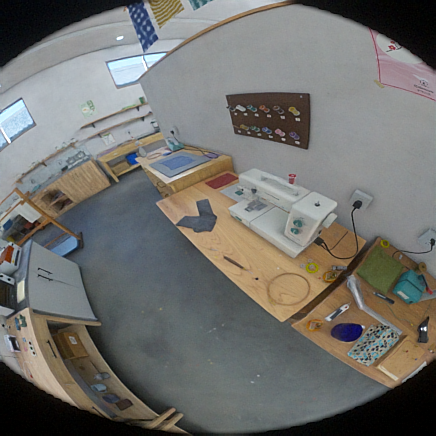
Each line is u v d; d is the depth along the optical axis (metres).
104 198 2.688
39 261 0.950
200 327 0.985
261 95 0.535
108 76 1.594
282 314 0.454
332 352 0.266
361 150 0.423
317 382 0.358
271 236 0.639
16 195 2.007
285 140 0.674
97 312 1.118
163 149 1.597
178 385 0.512
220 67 0.503
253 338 0.852
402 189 0.365
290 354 0.672
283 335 0.823
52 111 1.515
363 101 0.264
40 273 0.861
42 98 1.133
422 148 0.209
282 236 0.626
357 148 0.431
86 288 1.348
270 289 0.541
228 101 0.702
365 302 0.380
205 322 1.017
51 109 1.466
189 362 0.724
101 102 2.022
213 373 0.623
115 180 3.181
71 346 0.531
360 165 0.471
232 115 0.783
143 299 1.228
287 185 0.483
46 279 0.882
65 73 0.977
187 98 0.928
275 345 0.768
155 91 1.119
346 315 0.370
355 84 0.226
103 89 1.801
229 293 1.190
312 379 0.404
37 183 2.273
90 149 2.656
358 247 0.573
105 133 2.608
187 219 0.873
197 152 1.330
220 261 0.673
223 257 0.686
